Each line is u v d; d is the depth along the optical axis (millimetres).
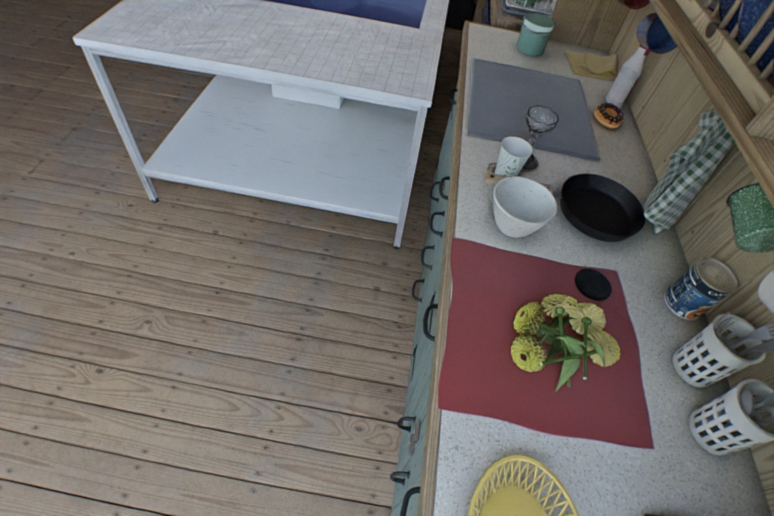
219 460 1462
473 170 1143
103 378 1576
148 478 1399
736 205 655
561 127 1314
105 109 2511
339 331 1819
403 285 2001
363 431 1582
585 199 1125
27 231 1924
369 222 2212
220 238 2036
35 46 2833
